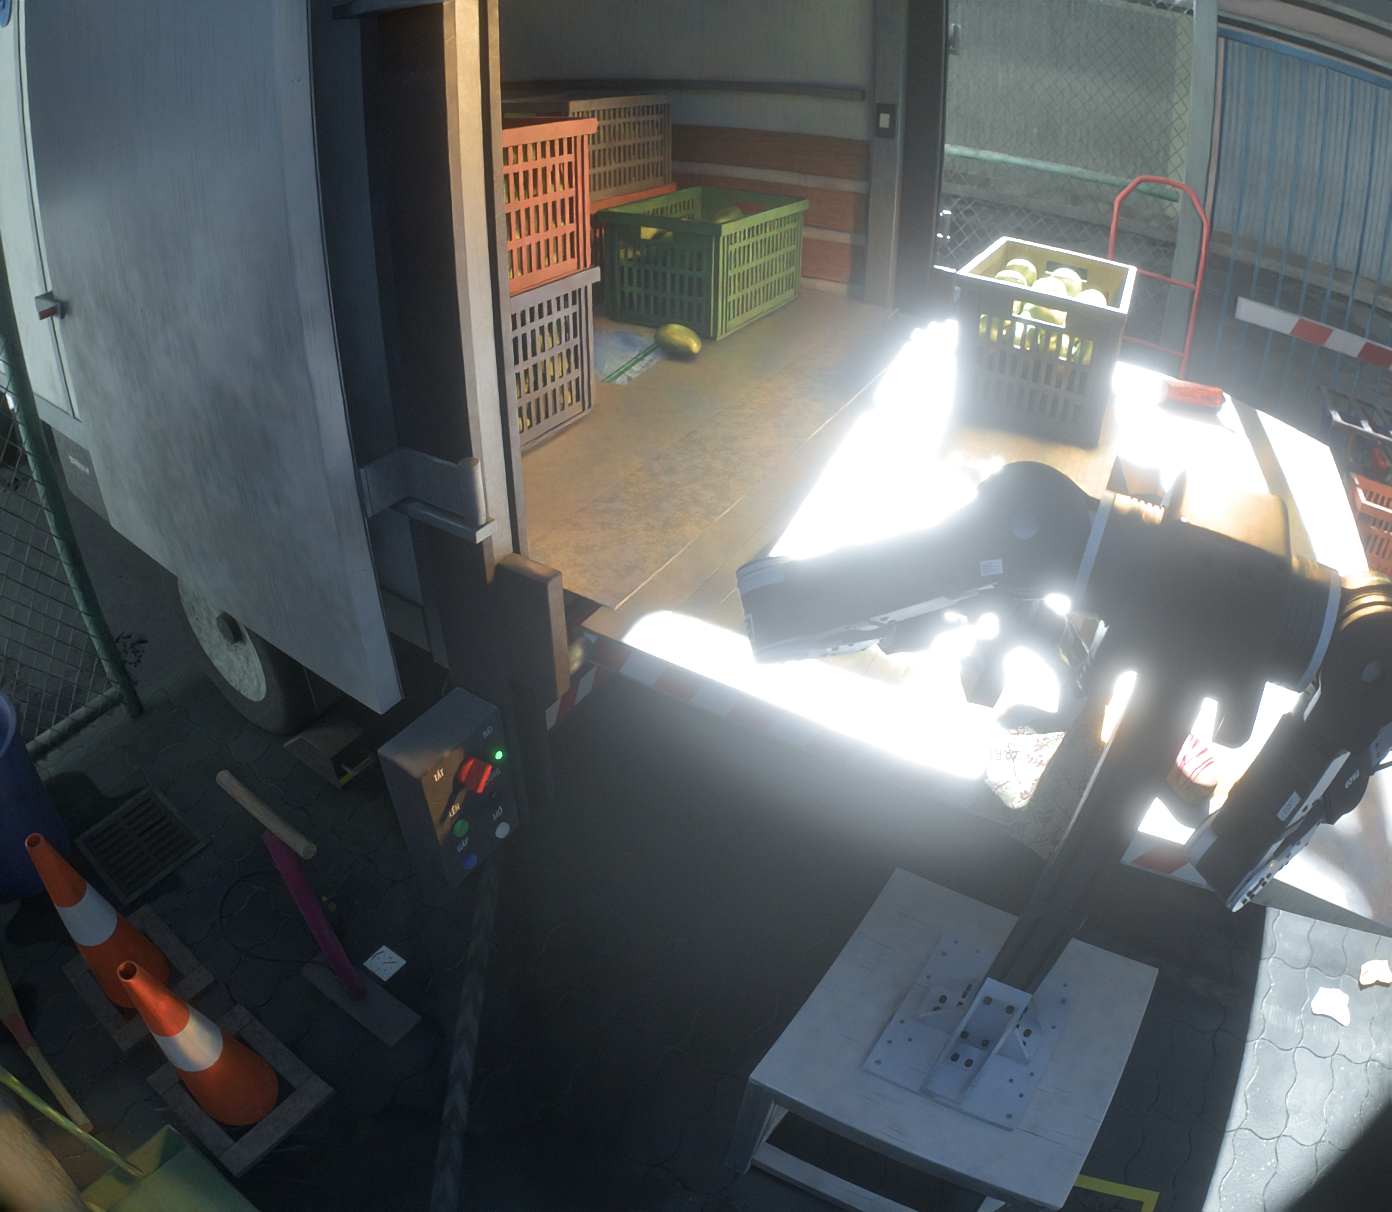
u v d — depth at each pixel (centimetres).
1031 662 104.6
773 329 220.6
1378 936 121.3
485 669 110.2
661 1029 135.5
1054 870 69.1
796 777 192.0
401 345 92.7
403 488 98.2
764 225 224.1
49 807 152.4
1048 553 57.2
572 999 141.3
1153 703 57.2
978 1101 78.4
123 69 82.5
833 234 244.1
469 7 73.4
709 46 236.9
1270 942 130.9
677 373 192.6
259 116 71.0
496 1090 122.9
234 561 112.8
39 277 169.7
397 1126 114.2
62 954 132.7
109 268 103.1
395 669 105.9
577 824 180.6
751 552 128.9
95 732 194.7
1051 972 93.7
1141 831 78.0
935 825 176.4
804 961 147.9
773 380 187.7
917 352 207.3
